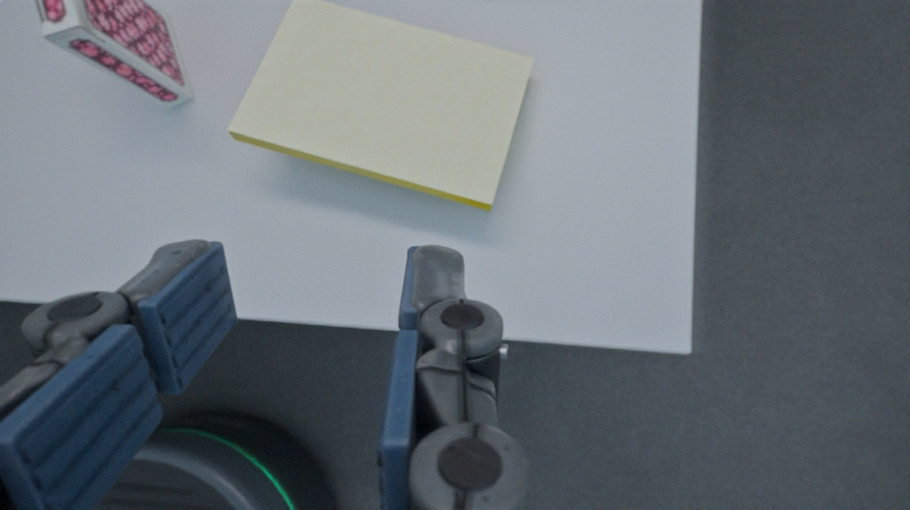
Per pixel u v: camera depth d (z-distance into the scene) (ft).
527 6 1.088
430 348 0.289
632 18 1.062
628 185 1.026
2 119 1.186
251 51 1.142
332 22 1.022
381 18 1.031
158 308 0.313
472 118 0.965
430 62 1.002
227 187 1.114
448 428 0.221
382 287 1.056
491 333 0.286
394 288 1.053
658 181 1.021
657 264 1.004
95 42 0.891
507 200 1.048
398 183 0.937
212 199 1.114
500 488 0.195
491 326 0.291
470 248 1.045
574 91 1.058
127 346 0.283
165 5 1.176
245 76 1.137
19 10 1.212
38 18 1.205
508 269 1.033
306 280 1.074
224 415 3.261
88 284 1.122
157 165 1.136
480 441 0.213
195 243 0.375
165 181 1.130
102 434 0.269
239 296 1.085
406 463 0.222
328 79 0.978
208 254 0.371
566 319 1.011
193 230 1.111
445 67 1.000
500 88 0.990
